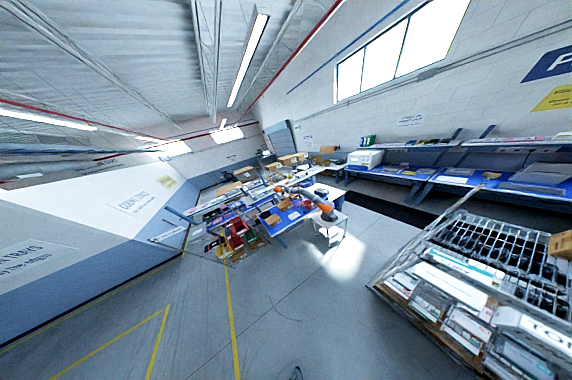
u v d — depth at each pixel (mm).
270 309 1506
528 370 506
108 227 1921
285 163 2360
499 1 1151
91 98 2444
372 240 1953
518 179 1450
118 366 1396
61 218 1563
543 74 1195
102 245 1930
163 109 3817
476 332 610
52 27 1235
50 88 1950
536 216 1671
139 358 1411
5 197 1306
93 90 2243
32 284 1740
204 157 6496
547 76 1188
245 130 6855
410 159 2468
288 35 2282
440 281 592
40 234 1540
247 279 1905
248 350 1256
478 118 1611
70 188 1853
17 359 1724
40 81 1793
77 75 1896
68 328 1933
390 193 2836
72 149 1602
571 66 1098
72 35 1365
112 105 2904
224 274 2079
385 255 1715
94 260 1977
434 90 1736
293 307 1468
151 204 3036
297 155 2551
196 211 1975
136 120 4093
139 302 2018
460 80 1542
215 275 2105
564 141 1178
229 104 2595
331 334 1212
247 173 6212
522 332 412
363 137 2631
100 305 2152
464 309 688
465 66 1463
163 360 1347
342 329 1222
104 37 1499
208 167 6844
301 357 1136
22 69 1594
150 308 1886
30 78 1738
